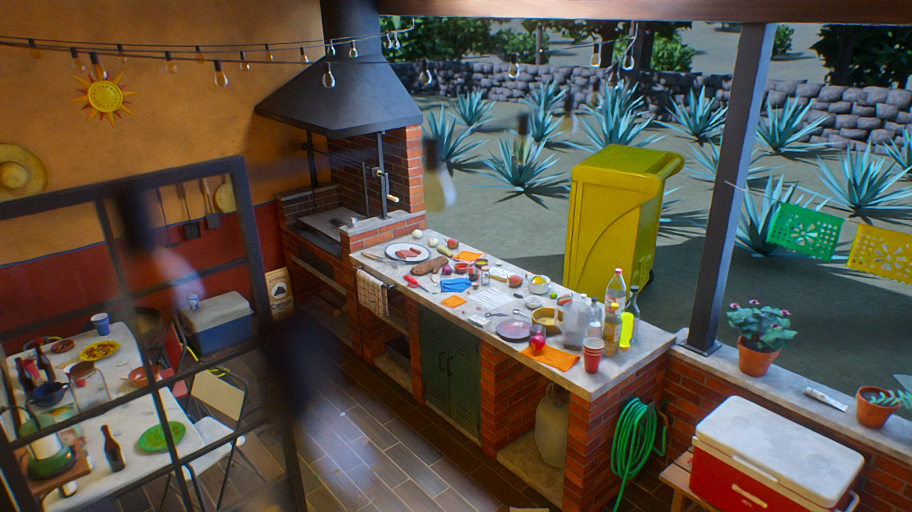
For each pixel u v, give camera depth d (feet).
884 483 8.046
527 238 21.817
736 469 8.158
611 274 15.831
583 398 8.830
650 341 9.878
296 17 14.999
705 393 9.857
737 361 9.519
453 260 13.052
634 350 9.644
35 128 12.202
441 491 10.823
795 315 16.299
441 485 10.955
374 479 11.130
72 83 12.372
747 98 8.031
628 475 10.738
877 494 8.165
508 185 27.827
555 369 9.213
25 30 11.604
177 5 13.181
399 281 12.161
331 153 16.581
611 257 15.642
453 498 10.668
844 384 13.449
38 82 11.995
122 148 13.364
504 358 10.638
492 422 11.122
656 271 19.029
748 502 8.180
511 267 12.652
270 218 16.279
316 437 12.228
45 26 11.786
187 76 13.774
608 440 9.722
